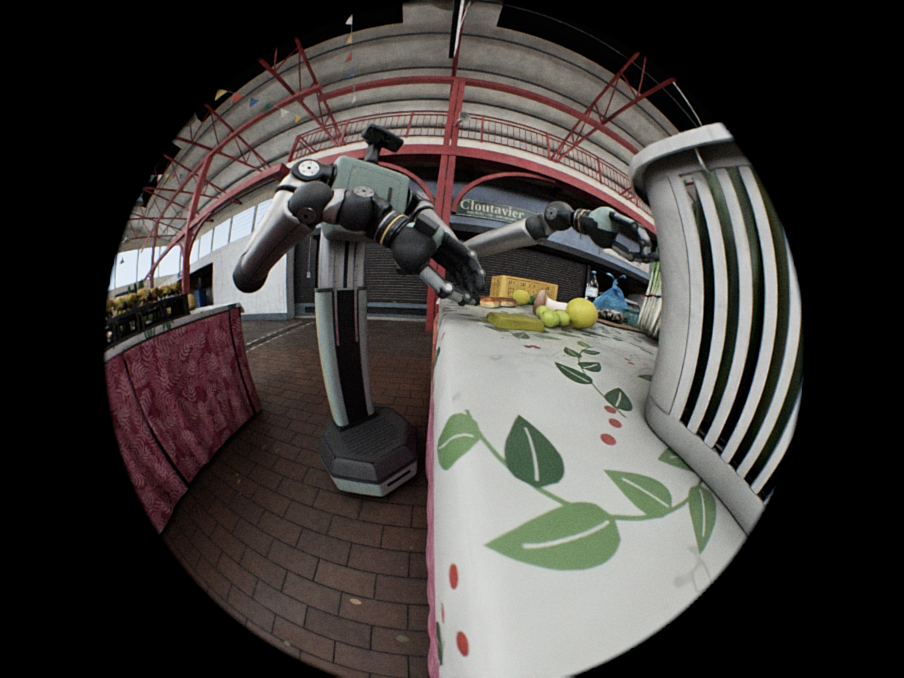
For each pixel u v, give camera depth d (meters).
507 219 4.137
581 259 4.422
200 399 0.461
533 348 0.202
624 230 4.222
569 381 0.128
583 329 0.383
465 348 0.182
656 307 0.326
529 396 0.107
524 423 0.083
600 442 0.067
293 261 3.995
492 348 0.189
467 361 0.152
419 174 3.637
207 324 0.536
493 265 4.616
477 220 4.149
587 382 0.127
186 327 0.371
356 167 0.402
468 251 0.286
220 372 0.655
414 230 0.243
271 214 0.273
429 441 0.799
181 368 0.336
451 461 0.069
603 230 0.265
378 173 0.465
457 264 0.311
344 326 0.751
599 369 0.155
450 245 0.280
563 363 0.164
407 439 0.874
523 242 0.457
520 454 0.065
